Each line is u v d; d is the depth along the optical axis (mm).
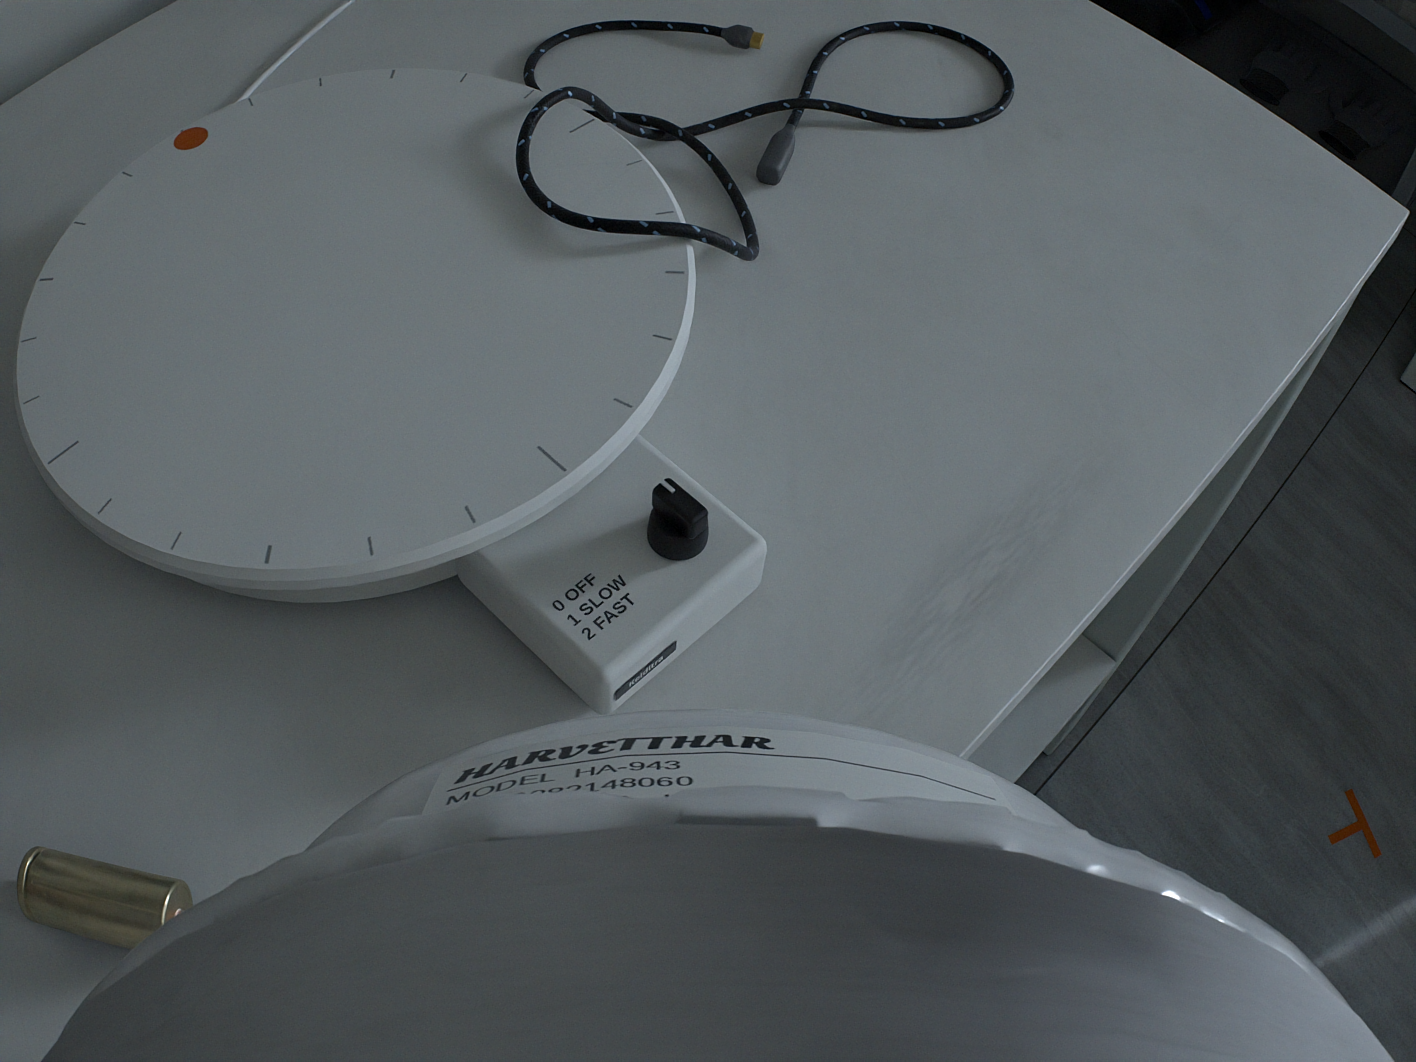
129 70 659
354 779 427
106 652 446
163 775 421
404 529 423
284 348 466
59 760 419
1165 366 565
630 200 523
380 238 502
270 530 419
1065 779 1256
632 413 457
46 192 594
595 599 432
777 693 458
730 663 463
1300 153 681
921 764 84
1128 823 1230
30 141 620
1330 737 1296
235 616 460
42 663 441
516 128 547
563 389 462
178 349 463
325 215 509
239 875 403
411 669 453
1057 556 500
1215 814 1239
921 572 491
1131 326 578
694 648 466
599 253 503
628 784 75
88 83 652
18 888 363
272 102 555
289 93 559
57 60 759
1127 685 1322
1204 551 1430
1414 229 1848
